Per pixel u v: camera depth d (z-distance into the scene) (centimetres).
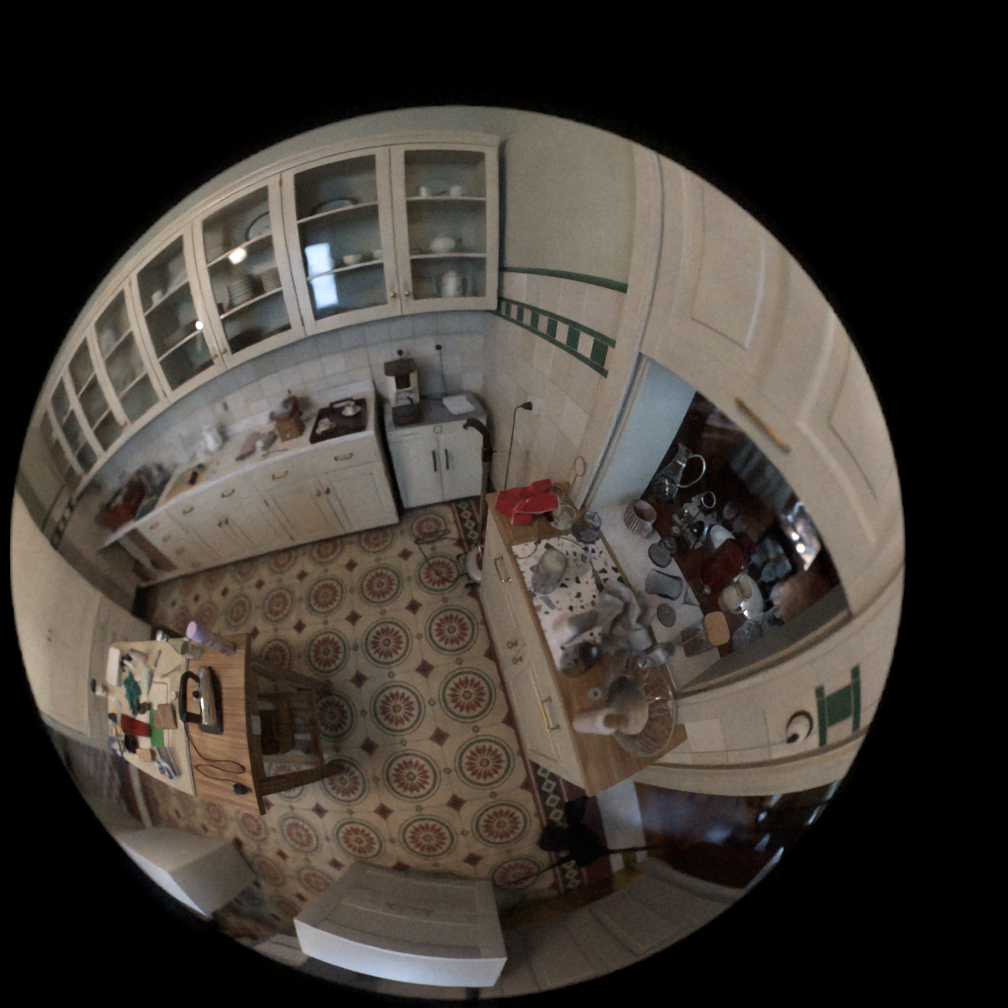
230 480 124.0
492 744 125.0
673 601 72.3
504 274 88.6
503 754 121.6
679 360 35.4
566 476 102.2
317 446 126.8
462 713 135.2
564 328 70.6
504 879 75.2
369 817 99.5
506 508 93.2
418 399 153.0
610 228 28.2
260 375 124.0
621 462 74.8
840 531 10.7
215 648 64.9
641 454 73.1
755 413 23.5
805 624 22.7
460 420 151.6
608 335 54.0
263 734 104.0
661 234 16.7
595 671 63.4
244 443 132.0
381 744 124.9
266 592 176.1
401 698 139.9
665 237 16.8
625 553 82.8
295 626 162.5
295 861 71.7
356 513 176.7
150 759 36.3
